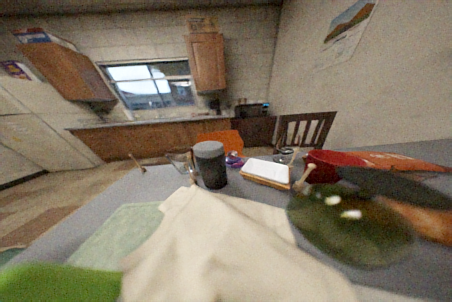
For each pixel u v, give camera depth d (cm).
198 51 117.4
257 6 120.2
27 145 126.3
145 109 181.5
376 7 58.4
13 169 129.7
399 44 53.4
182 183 28.7
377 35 59.5
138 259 13.0
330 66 83.5
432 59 46.3
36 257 15.1
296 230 15.9
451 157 31.0
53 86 125.5
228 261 11.9
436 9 44.0
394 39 54.5
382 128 62.8
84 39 124.6
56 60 112.7
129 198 24.8
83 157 146.3
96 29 121.0
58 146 130.3
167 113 182.5
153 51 135.4
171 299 10.2
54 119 124.8
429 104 48.4
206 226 16.5
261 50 143.4
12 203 100.1
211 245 13.4
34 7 104.4
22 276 5.8
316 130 76.5
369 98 66.1
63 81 123.5
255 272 11.1
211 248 13.1
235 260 11.9
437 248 13.0
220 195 23.2
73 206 90.9
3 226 77.5
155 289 10.6
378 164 27.4
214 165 20.0
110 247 15.4
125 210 21.4
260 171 28.7
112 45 129.4
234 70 154.3
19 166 133.9
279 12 124.2
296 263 11.1
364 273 11.5
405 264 11.9
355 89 71.7
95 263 13.8
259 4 119.0
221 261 12.0
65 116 134.7
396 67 55.2
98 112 173.4
